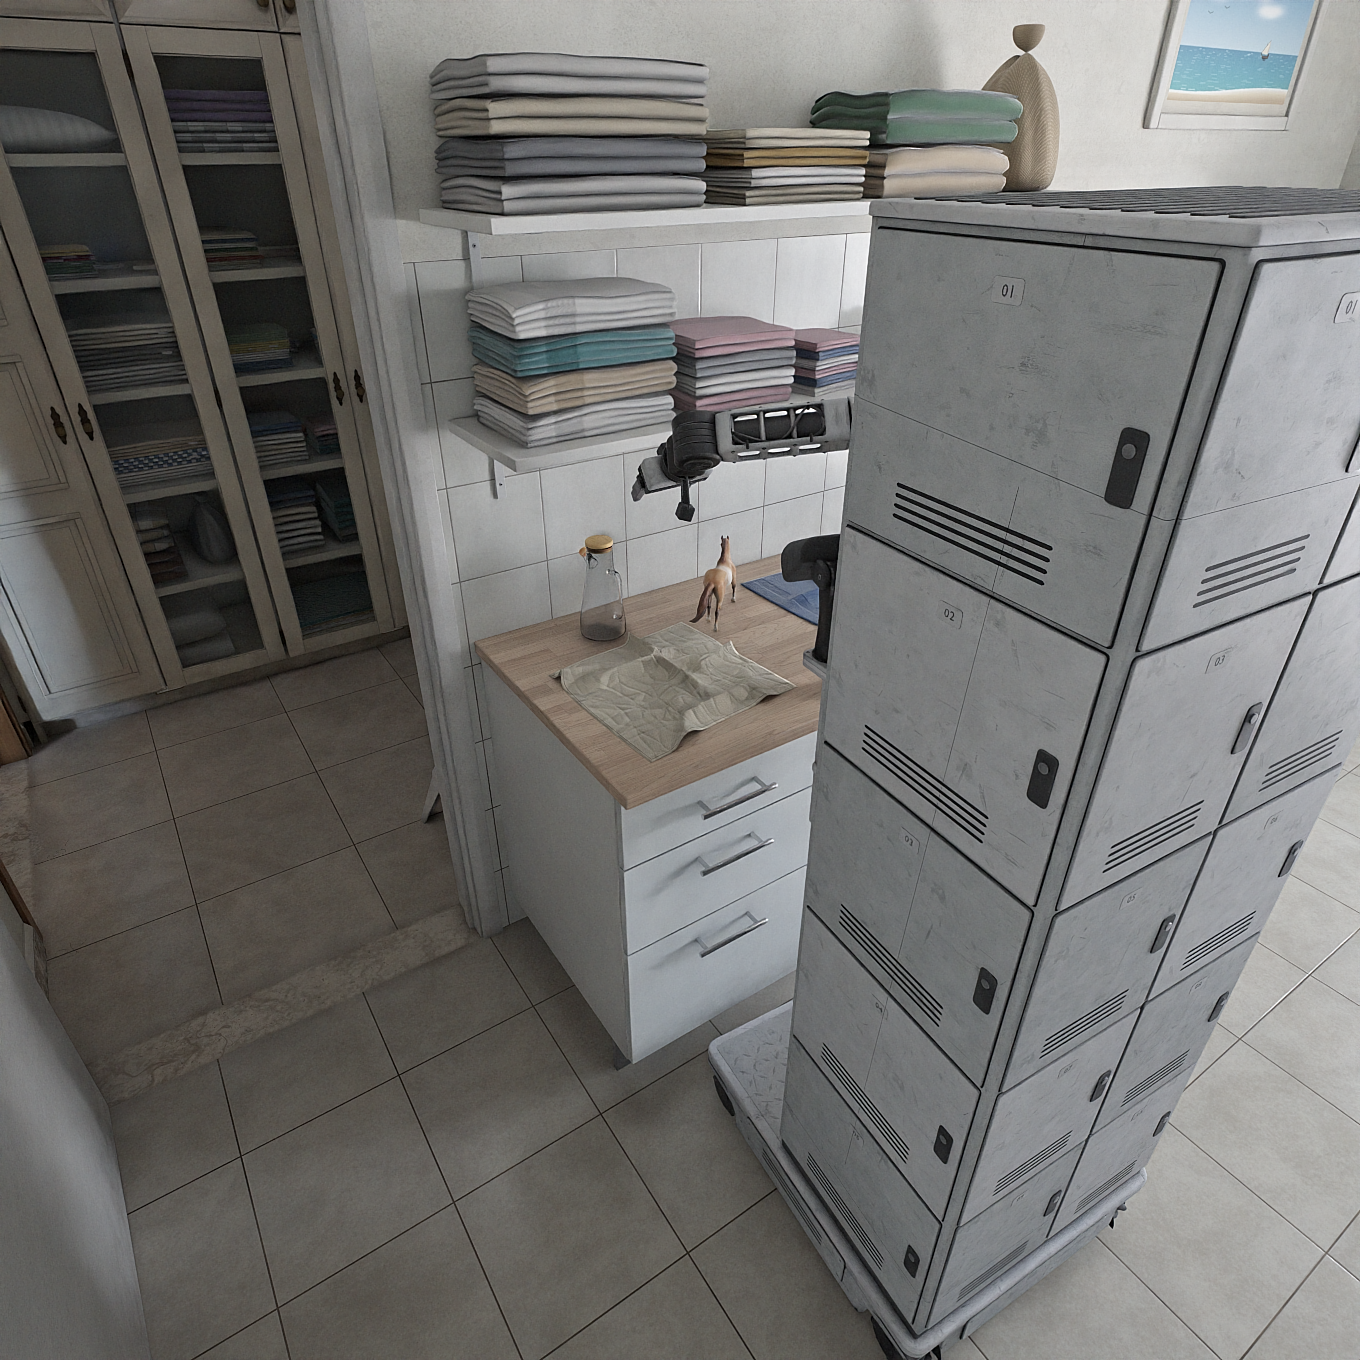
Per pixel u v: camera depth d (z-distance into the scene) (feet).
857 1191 4.568
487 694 6.363
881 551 3.099
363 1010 6.860
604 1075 6.369
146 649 10.090
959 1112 3.568
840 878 3.912
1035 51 6.671
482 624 6.148
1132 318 2.087
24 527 8.922
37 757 9.747
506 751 6.381
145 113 8.072
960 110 5.419
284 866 8.245
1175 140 8.011
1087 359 2.216
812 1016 4.504
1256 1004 6.873
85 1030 6.714
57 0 7.445
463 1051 6.544
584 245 5.382
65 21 7.527
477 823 6.853
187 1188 5.688
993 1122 3.491
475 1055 6.515
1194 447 2.074
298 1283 5.208
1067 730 2.576
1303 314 2.023
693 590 6.844
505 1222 5.499
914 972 3.593
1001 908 3.029
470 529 5.782
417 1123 6.061
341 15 4.198
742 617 6.446
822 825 3.931
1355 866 8.185
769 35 5.457
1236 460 2.164
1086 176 7.568
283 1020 6.784
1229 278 1.890
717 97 5.444
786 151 4.887
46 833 8.658
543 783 5.873
